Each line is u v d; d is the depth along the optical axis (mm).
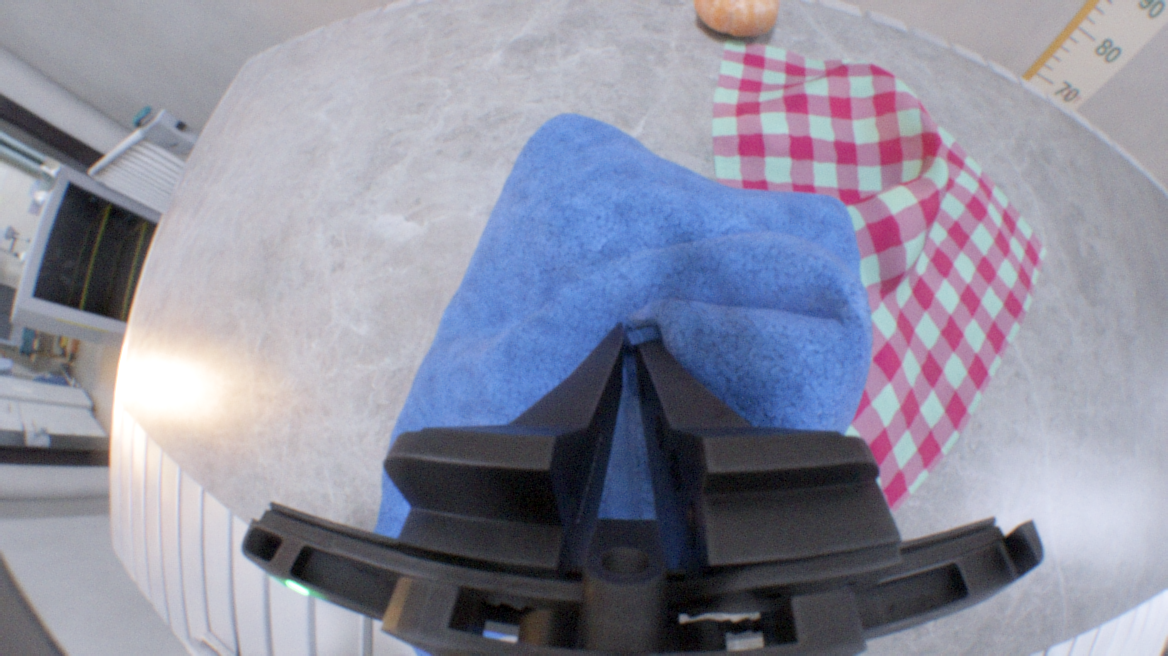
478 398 145
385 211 218
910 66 186
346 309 207
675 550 70
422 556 57
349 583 58
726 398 92
